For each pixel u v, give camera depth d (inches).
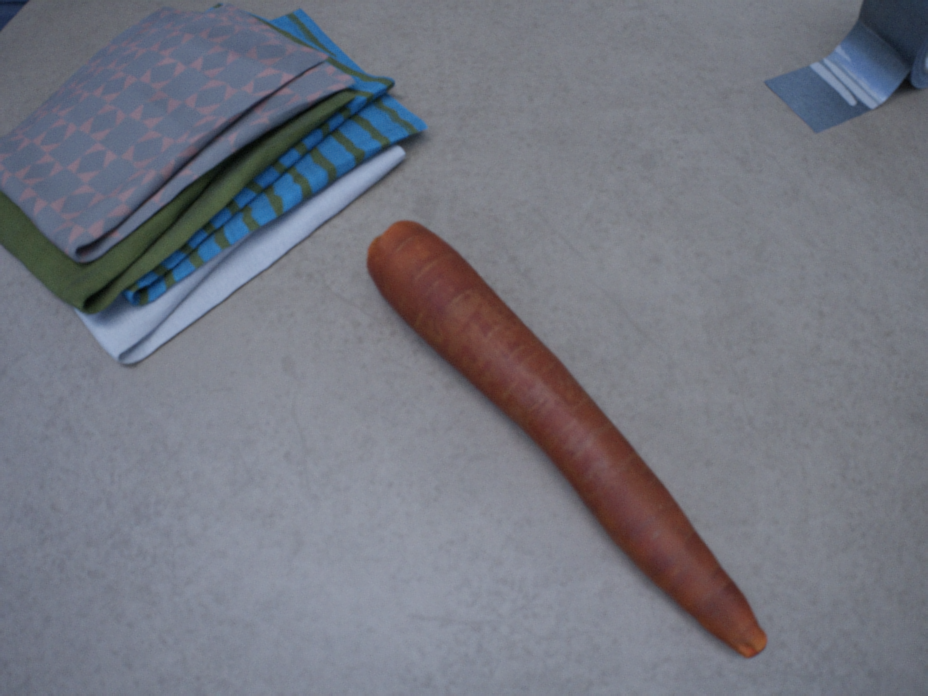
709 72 10.70
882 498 7.24
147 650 7.00
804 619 6.71
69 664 6.92
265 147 9.38
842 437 7.64
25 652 6.98
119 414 8.41
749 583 6.96
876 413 7.74
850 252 8.87
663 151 9.88
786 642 6.62
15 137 10.39
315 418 8.23
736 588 6.46
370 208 9.68
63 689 6.78
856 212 9.19
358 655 6.91
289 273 9.25
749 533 7.22
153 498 7.86
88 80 11.13
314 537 7.55
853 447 7.57
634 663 6.68
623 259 9.01
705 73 10.69
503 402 7.48
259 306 9.03
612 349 8.41
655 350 8.36
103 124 10.14
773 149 9.82
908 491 7.24
